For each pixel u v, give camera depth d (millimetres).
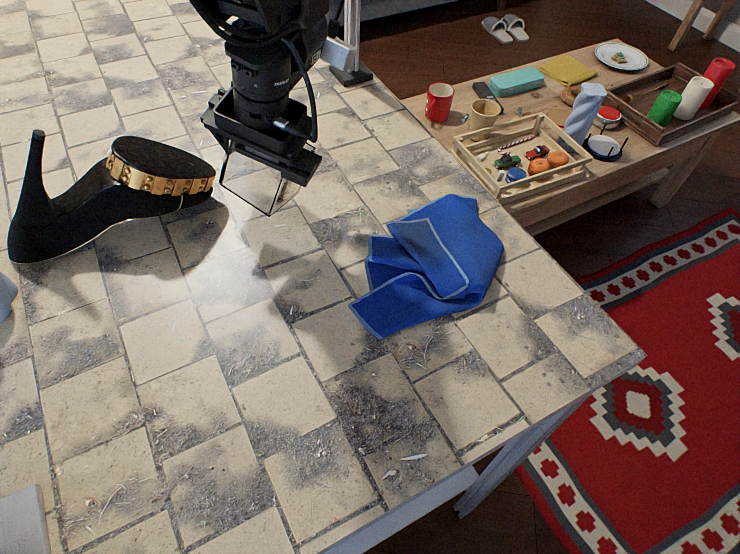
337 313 574
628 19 3032
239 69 444
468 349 553
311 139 504
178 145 743
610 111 1595
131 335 545
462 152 1409
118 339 541
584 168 1483
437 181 721
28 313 556
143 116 782
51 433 476
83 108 787
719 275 1808
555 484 1333
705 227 1956
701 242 1905
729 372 1563
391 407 508
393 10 2623
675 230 1946
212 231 642
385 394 516
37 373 513
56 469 457
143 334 546
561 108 1669
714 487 1347
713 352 1607
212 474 460
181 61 883
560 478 1343
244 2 398
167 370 522
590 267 1810
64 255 608
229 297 581
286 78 470
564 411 670
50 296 571
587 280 1766
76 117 773
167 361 528
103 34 927
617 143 1534
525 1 3118
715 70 1588
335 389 517
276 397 509
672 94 1589
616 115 1583
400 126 797
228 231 644
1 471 454
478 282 578
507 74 1716
